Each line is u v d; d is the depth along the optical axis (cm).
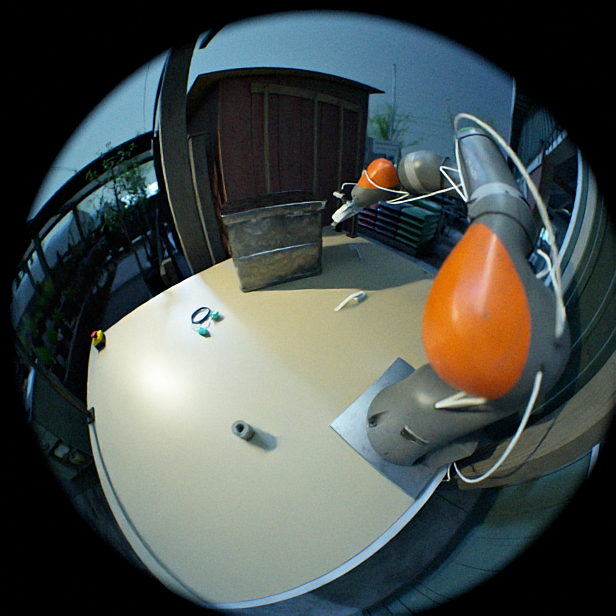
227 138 68.7
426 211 248.5
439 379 28.0
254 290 79.9
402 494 30.4
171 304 73.6
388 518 26.2
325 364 56.8
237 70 29.3
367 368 55.9
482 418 19.3
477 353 13.0
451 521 53.7
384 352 60.0
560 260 36.7
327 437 42.0
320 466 36.8
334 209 165.1
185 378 50.1
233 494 29.6
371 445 39.3
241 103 55.0
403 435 30.9
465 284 14.7
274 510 28.2
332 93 76.9
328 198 151.9
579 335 26.8
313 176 120.2
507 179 14.9
